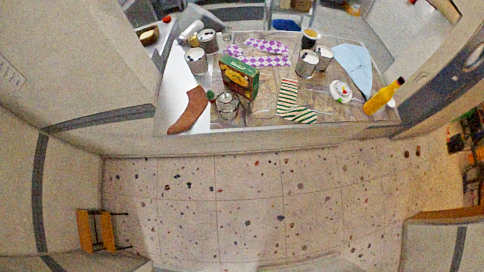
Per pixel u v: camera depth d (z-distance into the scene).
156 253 1.150
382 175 1.372
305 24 2.216
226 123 0.530
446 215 0.621
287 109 0.538
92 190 1.188
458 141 1.159
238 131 0.526
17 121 0.314
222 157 1.486
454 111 0.730
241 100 0.559
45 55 0.187
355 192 1.334
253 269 1.124
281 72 0.602
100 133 0.826
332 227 1.232
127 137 0.937
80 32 0.208
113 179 1.396
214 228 1.265
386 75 0.595
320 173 1.417
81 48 0.253
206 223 1.280
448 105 0.622
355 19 2.452
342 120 0.530
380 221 1.196
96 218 1.134
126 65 0.376
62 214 0.686
